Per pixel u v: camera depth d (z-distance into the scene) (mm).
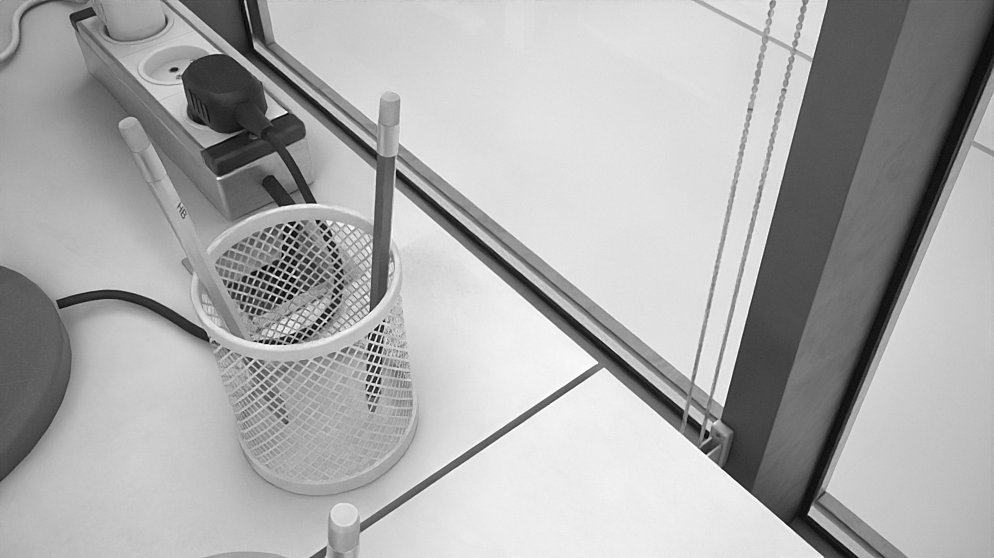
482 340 480
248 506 415
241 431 415
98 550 401
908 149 719
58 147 597
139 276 515
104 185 570
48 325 469
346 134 1708
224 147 523
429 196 1572
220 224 544
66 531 407
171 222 347
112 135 605
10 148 596
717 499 415
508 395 456
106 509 414
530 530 405
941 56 661
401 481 423
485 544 401
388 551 399
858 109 649
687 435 1242
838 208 703
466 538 403
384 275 382
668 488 419
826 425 1010
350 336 355
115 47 597
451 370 467
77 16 623
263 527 407
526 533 404
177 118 543
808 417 949
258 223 402
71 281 513
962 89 722
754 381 879
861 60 629
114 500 417
